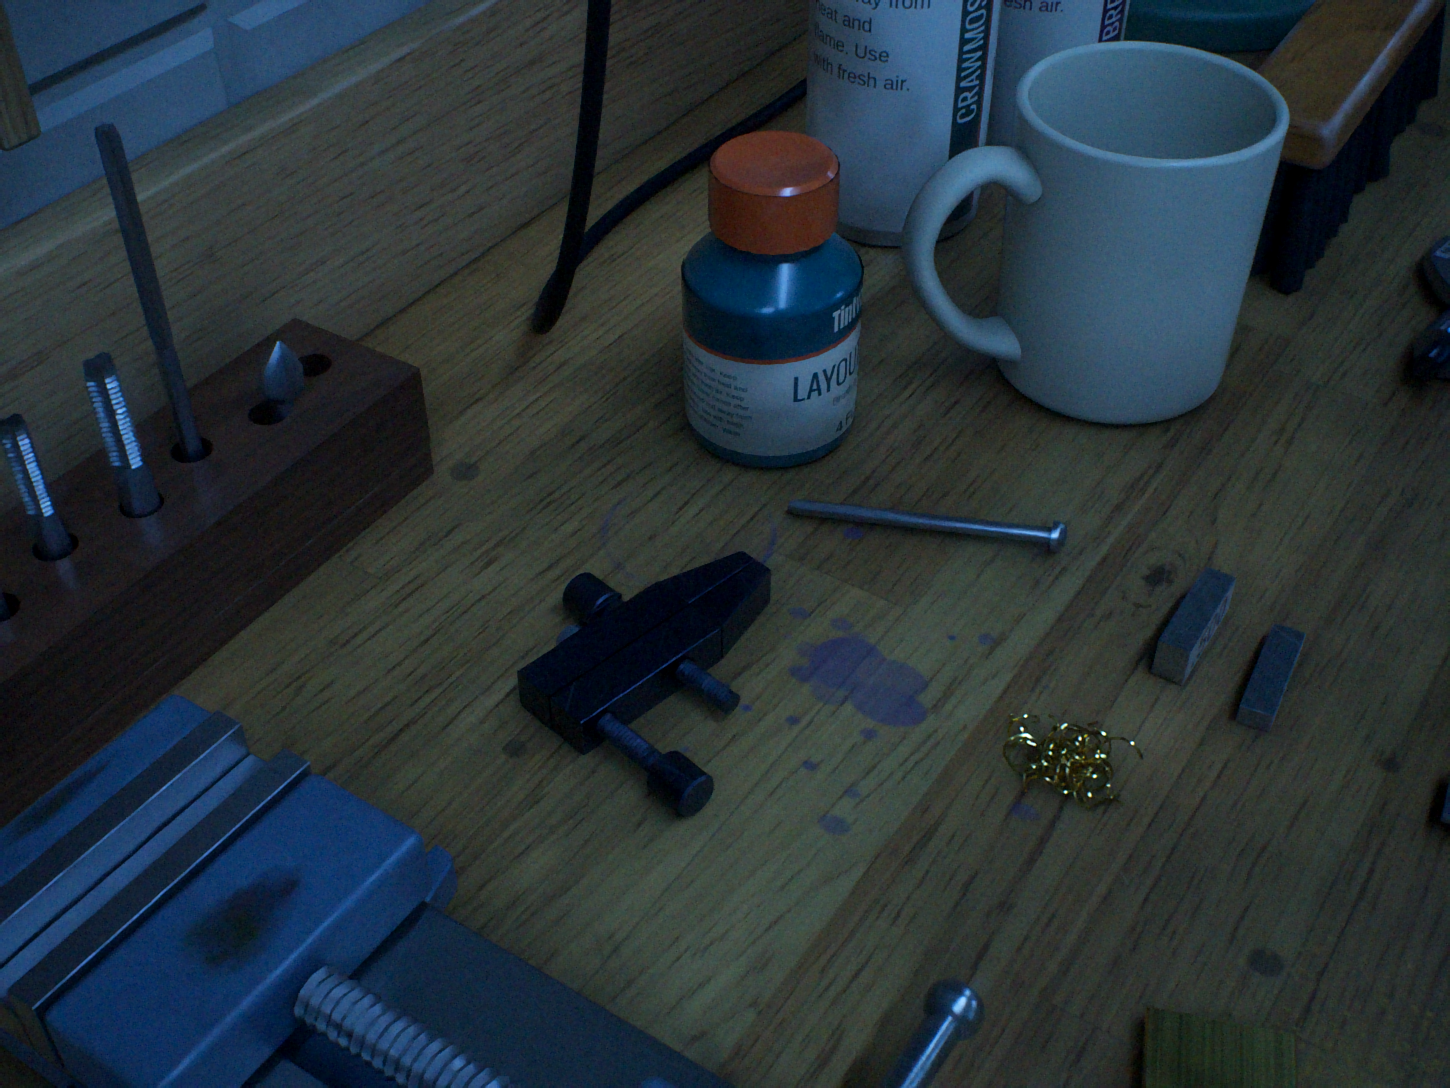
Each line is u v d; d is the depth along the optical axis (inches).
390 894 14.11
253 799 14.46
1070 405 21.24
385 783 17.06
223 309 20.55
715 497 20.40
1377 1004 15.07
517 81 23.69
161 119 19.75
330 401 19.25
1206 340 20.66
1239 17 28.86
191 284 19.97
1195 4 28.98
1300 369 22.29
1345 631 18.61
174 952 13.34
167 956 13.32
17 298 17.97
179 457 18.80
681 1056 13.58
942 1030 13.13
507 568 19.47
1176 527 19.93
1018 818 16.68
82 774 14.72
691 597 18.35
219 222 19.98
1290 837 16.48
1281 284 23.57
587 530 19.96
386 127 21.79
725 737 17.50
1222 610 18.50
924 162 23.65
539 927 15.74
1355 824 16.60
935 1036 13.08
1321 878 16.11
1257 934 15.64
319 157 20.97
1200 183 18.95
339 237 21.81
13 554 17.32
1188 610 18.15
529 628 18.73
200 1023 12.86
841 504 19.92
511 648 18.49
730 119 27.58
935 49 22.55
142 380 19.87
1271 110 19.99
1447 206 25.39
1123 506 20.23
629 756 17.01
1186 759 17.24
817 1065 14.65
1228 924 15.72
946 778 17.07
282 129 20.28
